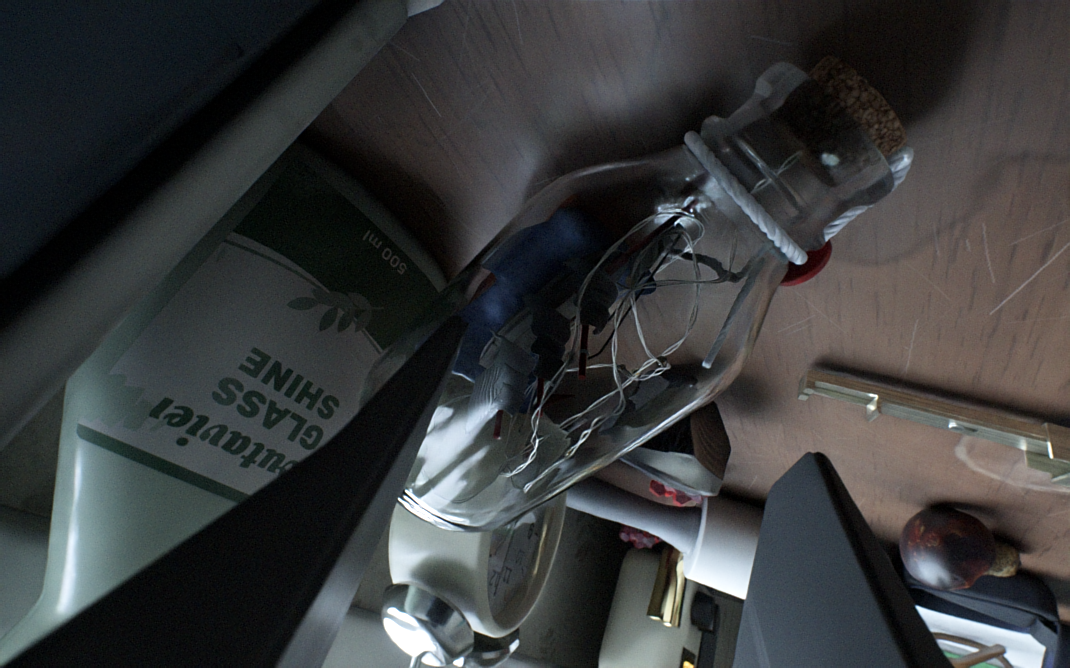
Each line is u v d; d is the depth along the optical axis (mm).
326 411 154
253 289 140
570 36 104
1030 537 218
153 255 62
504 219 161
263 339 140
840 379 160
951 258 116
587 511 310
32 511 183
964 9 78
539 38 106
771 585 78
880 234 117
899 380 160
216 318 133
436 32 113
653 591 422
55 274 58
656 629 427
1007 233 106
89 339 57
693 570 284
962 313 128
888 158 89
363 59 88
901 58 87
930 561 205
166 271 64
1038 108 86
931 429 176
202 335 131
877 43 86
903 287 128
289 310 146
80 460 120
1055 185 95
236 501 133
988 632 315
